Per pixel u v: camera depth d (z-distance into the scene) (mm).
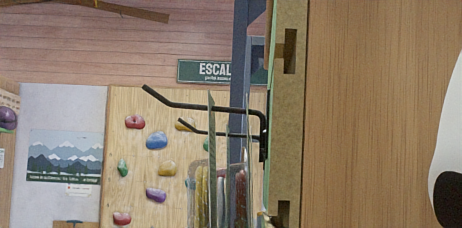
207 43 6269
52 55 6288
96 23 6306
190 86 6238
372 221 438
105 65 6271
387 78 445
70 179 6184
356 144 442
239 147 2196
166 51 6270
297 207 440
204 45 6268
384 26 448
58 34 6304
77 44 6293
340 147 442
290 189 441
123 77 6258
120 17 6307
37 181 6189
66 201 6171
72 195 6173
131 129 6125
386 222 438
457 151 262
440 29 448
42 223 6159
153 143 6066
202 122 6117
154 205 6063
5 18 6327
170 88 6146
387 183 440
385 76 446
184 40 6276
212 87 6233
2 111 5120
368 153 442
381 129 443
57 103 6249
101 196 6169
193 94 6141
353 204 439
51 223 6157
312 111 445
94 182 6178
